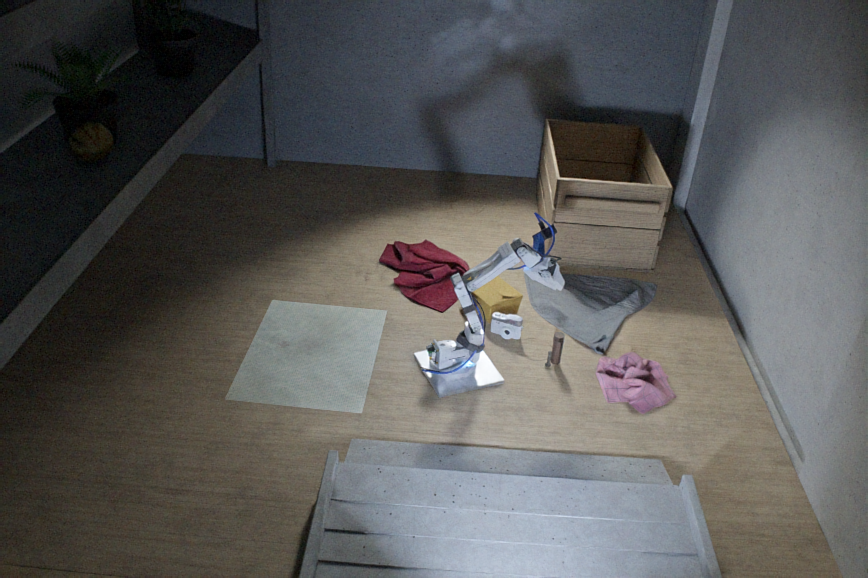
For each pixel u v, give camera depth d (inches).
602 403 71.78
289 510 59.06
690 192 108.89
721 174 96.42
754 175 85.50
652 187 86.85
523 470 62.06
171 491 59.91
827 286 66.86
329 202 103.57
